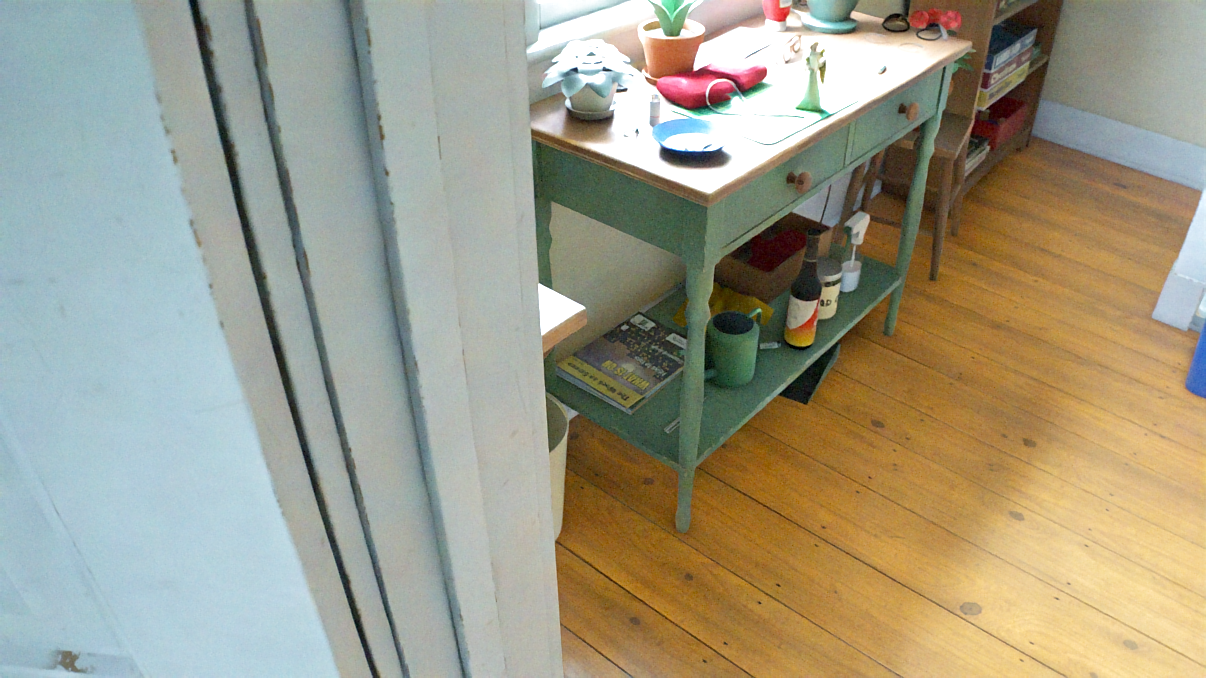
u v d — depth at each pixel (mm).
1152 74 3051
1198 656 1543
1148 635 1589
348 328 403
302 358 395
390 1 337
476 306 463
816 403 2162
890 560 1765
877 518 1857
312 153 351
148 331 322
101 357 330
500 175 438
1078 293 2534
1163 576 1701
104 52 258
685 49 1613
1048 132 3407
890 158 2960
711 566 1765
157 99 268
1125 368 2248
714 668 1576
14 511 401
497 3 392
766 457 2011
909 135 2458
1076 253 2717
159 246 299
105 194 288
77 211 292
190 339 323
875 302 2175
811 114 1554
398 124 365
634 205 1500
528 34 1551
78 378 337
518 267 476
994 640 1601
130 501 378
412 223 393
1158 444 2013
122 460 363
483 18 390
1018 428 2072
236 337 331
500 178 439
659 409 1859
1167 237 2803
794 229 2360
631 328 2066
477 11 386
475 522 518
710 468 1986
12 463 385
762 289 2136
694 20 1893
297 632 429
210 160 305
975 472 1958
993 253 2715
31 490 395
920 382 2217
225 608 421
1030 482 1928
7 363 334
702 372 1591
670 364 1959
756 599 1698
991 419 2100
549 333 744
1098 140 3282
